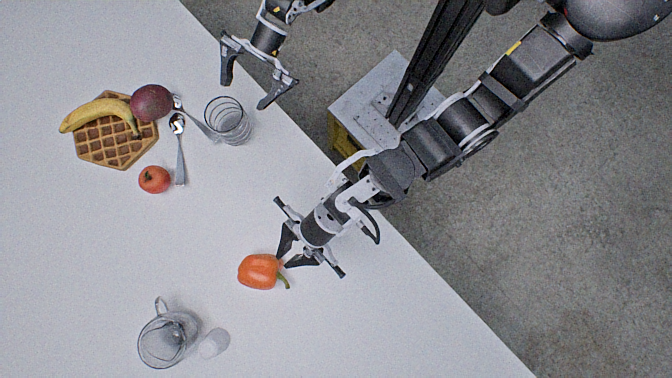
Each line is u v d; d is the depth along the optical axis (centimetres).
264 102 66.3
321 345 68.3
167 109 72.0
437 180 153.7
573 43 38.6
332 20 166.4
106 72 77.4
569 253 149.2
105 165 72.0
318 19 166.4
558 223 151.4
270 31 60.0
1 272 69.6
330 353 68.1
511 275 147.1
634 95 162.5
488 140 47.5
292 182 73.9
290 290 70.0
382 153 46.8
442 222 150.5
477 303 144.9
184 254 70.9
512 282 146.6
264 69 161.4
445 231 149.9
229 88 77.3
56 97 76.2
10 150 74.0
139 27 79.5
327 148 155.4
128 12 80.1
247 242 71.5
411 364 68.0
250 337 68.4
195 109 76.3
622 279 147.7
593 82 163.3
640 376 141.1
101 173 73.5
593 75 163.9
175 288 69.7
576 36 38.2
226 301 69.4
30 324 68.0
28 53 77.9
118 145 72.8
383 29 166.1
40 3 80.1
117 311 68.7
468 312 69.9
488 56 164.6
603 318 144.8
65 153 74.1
